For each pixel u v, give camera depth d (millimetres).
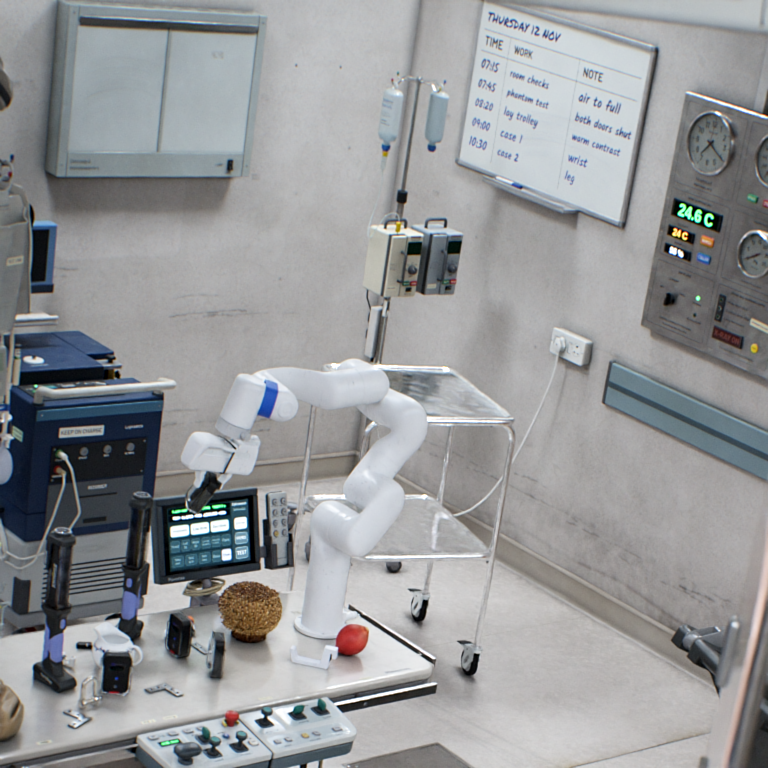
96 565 6336
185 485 7858
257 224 7597
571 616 7396
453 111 7619
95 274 7235
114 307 7339
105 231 7192
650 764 6393
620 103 6960
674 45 6755
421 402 6398
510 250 7490
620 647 7207
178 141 7142
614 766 6340
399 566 7496
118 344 7412
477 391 6590
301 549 7569
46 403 6010
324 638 4874
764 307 6558
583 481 7368
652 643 7213
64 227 7081
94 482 6207
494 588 7523
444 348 7845
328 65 7521
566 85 7142
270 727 4399
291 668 4696
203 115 7165
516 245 7462
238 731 4290
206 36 7048
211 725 4351
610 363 7149
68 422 6066
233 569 5038
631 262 7038
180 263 7446
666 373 6986
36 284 6316
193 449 4514
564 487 7447
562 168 7213
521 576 7671
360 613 5117
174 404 7677
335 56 7526
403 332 8017
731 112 6550
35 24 6714
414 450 4834
